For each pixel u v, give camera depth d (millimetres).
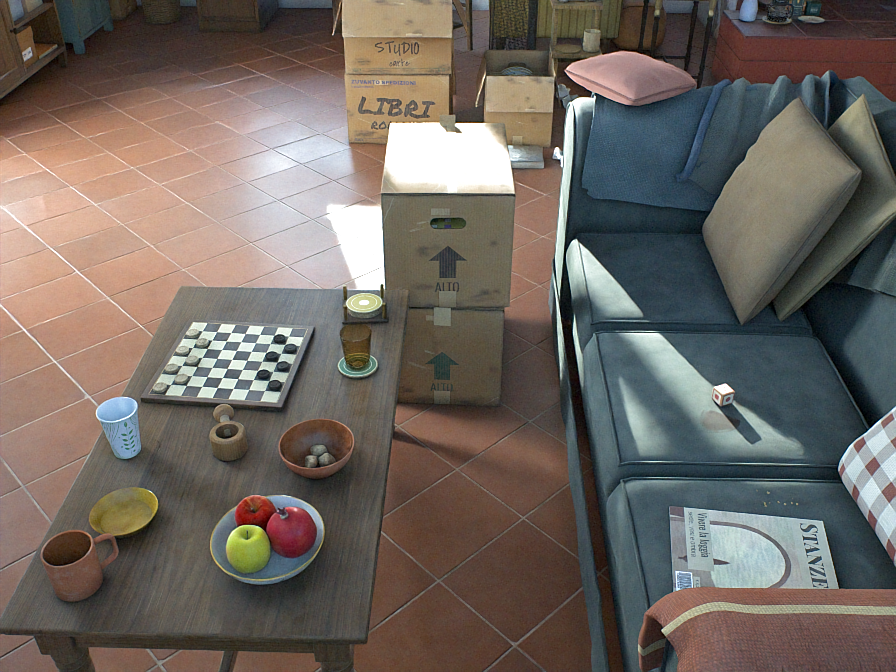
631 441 1854
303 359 2085
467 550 2188
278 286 3225
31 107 4739
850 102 2446
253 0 5840
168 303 3124
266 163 4144
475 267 2390
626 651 1745
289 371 2026
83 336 2950
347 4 3956
